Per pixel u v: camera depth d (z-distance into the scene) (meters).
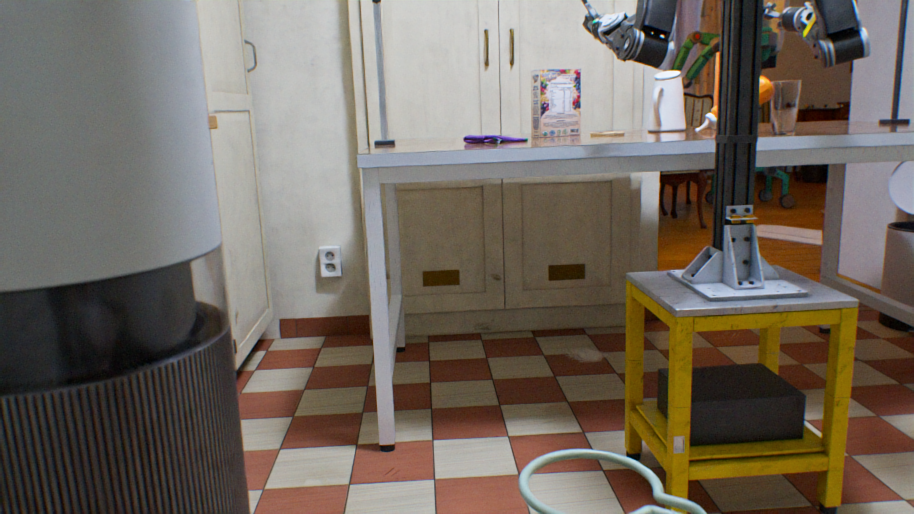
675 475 1.447
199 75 0.545
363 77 2.547
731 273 1.471
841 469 1.467
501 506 1.576
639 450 1.744
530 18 2.511
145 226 0.486
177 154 0.507
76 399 0.471
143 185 0.482
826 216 2.560
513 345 2.623
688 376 1.404
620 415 2.009
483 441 1.883
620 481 1.662
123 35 0.461
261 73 2.607
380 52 2.060
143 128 0.479
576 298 2.731
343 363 2.505
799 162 1.716
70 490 0.488
